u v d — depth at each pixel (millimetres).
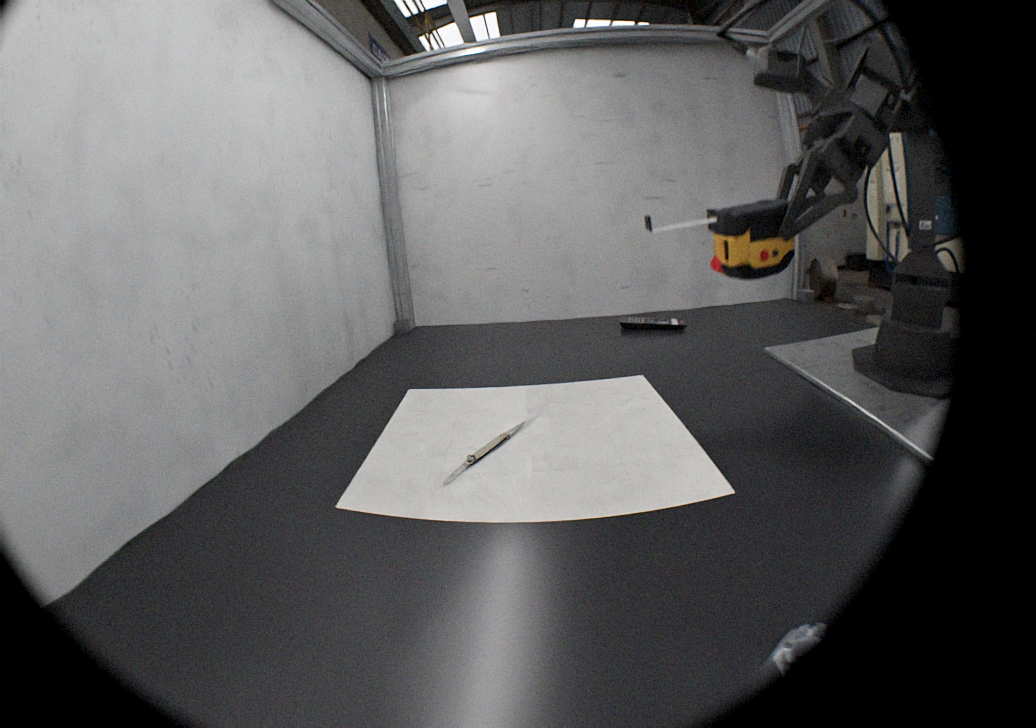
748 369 435
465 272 963
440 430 449
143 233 293
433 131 918
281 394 497
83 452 195
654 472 290
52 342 187
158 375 299
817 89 163
